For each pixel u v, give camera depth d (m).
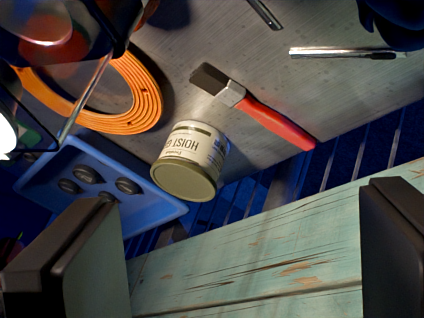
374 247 0.099
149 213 1.184
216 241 0.988
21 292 0.074
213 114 0.869
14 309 0.074
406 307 0.081
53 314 0.076
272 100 0.797
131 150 1.043
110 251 0.102
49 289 0.075
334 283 0.679
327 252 0.719
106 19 0.381
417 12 0.571
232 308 0.831
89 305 0.087
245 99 0.791
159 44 0.777
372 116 0.758
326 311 0.663
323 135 0.825
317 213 0.784
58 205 1.282
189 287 0.976
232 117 0.860
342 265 0.682
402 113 0.938
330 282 0.684
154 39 0.772
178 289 1.006
